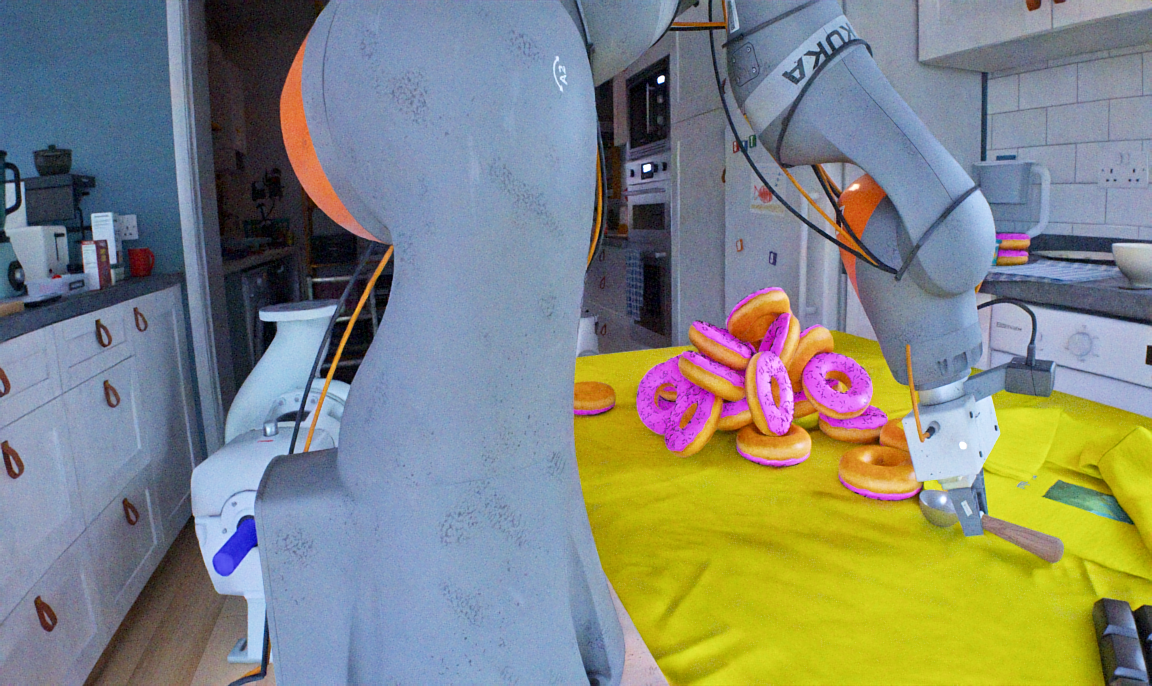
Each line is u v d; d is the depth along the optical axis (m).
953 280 0.551
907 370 0.592
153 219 2.319
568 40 0.350
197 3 2.441
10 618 1.097
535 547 0.386
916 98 1.799
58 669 1.268
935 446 0.593
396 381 0.355
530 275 0.348
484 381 0.354
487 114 0.315
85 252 1.692
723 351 0.886
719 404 0.848
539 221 0.341
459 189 0.321
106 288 1.781
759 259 2.113
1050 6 1.341
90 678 1.493
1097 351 1.083
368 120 0.329
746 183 2.158
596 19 0.475
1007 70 1.791
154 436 2.011
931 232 0.539
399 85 0.317
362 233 0.415
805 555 0.617
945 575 0.562
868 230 0.605
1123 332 1.029
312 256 5.453
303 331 1.943
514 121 0.320
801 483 0.780
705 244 2.682
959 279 0.551
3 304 1.242
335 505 0.380
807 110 0.587
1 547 1.115
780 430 0.830
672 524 0.693
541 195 0.337
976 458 0.567
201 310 2.412
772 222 2.023
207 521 1.569
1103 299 1.052
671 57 2.849
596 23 0.477
